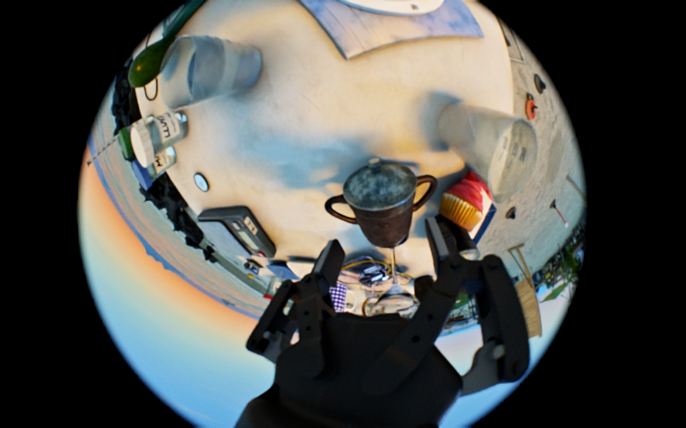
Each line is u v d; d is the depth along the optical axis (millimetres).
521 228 928
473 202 123
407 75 97
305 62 102
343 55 94
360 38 73
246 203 262
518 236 1026
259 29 67
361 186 140
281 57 98
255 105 138
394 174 131
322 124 151
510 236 1066
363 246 295
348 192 150
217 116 147
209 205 292
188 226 2029
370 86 114
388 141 152
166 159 172
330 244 118
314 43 86
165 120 103
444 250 61
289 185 218
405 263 323
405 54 81
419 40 64
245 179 221
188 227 2031
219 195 260
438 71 82
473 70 62
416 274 360
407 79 100
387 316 50
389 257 312
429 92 102
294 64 104
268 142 173
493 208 722
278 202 246
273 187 225
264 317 74
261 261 452
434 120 121
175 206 1491
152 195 1533
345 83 116
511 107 63
